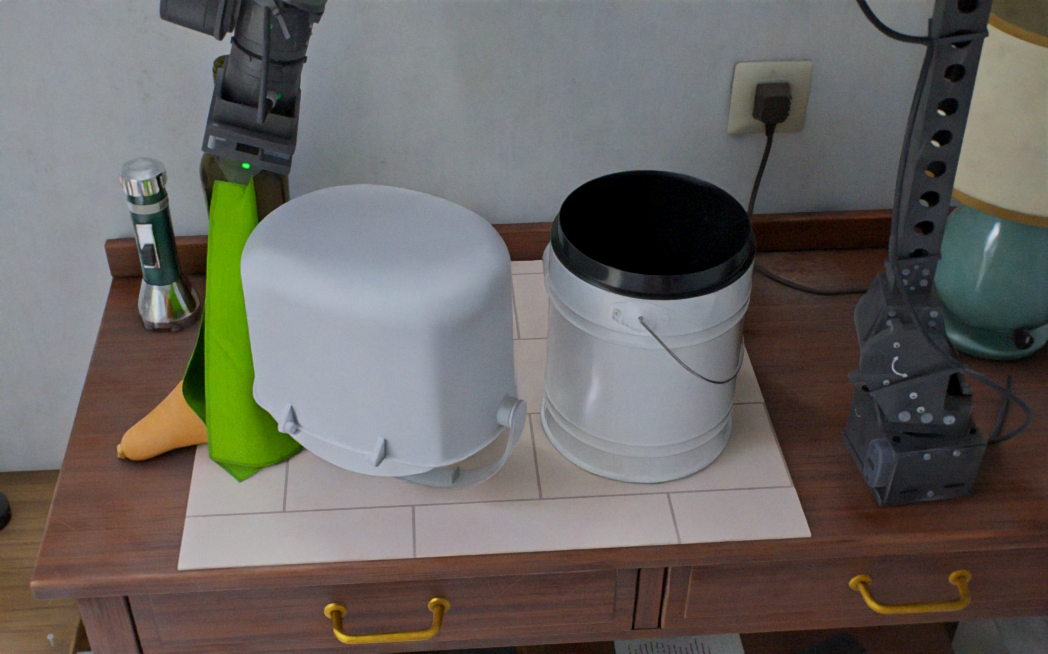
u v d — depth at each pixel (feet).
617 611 3.994
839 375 4.310
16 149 4.477
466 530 3.754
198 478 3.920
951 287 4.269
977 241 4.172
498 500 3.848
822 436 4.079
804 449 4.033
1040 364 4.353
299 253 3.369
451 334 3.234
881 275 3.608
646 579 3.928
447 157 4.615
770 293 4.665
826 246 4.865
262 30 3.174
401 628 3.961
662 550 3.712
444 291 3.234
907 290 3.524
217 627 3.899
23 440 5.319
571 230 3.847
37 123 4.421
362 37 4.304
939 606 3.886
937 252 3.439
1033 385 4.269
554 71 4.431
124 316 4.560
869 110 4.613
